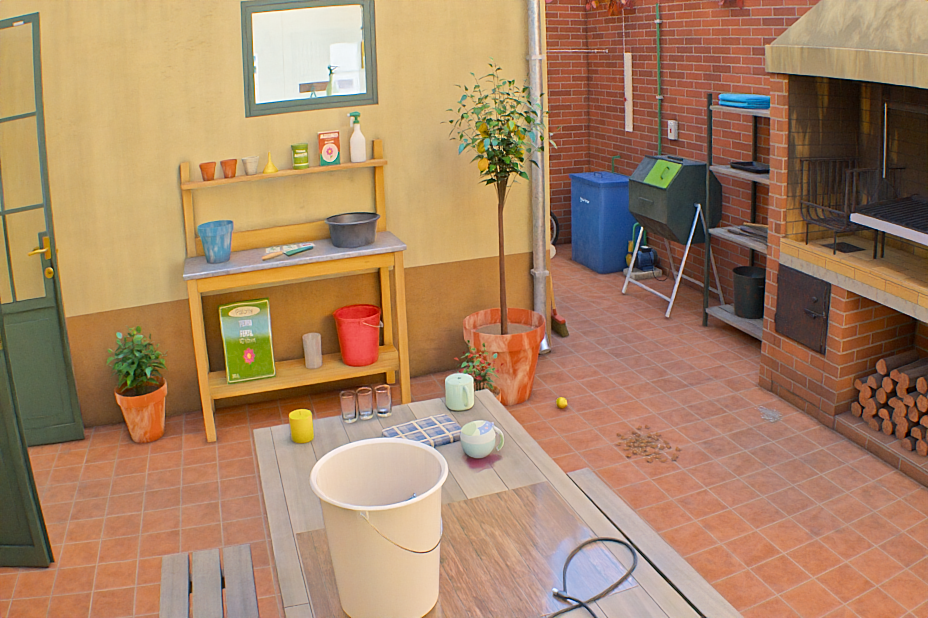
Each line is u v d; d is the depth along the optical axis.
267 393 4.610
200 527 3.289
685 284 6.543
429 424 2.310
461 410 2.437
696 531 3.119
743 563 2.868
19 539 2.868
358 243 4.198
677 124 6.340
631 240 6.987
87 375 4.205
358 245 4.202
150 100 3.996
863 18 3.329
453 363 4.971
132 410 3.988
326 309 4.618
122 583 2.859
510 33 4.600
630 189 6.066
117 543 3.134
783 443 3.771
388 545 1.417
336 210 4.504
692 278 6.427
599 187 6.761
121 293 4.179
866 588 2.587
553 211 8.002
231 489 3.615
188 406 4.461
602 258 6.931
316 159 4.397
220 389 4.167
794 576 2.739
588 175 7.194
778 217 4.136
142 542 3.153
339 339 4.433
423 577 1.482
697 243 5.749
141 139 4.028
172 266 4.251
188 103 4.075
